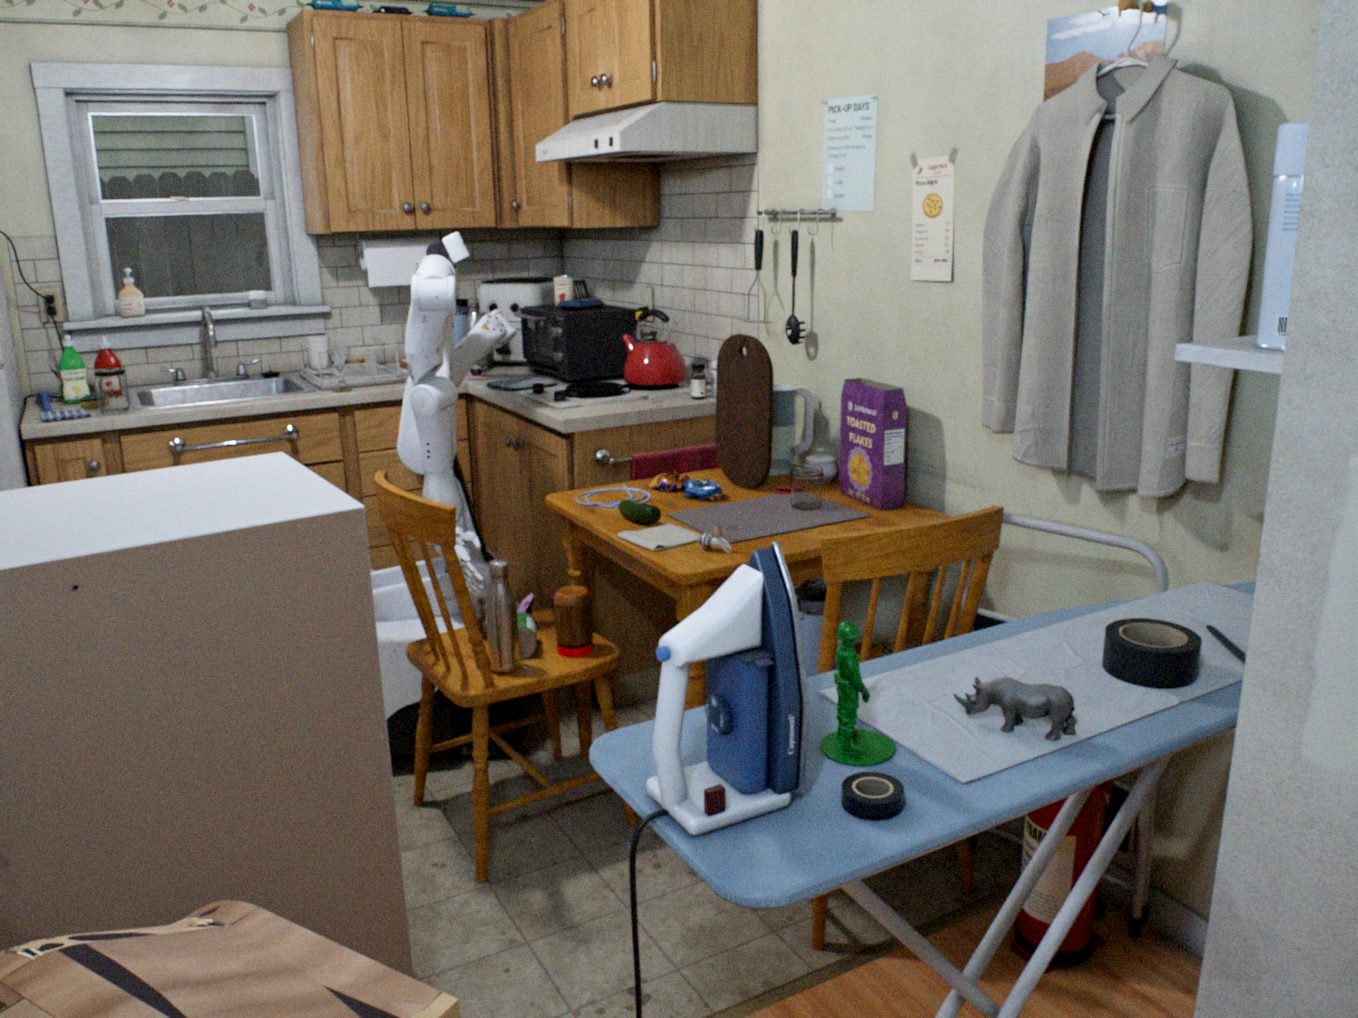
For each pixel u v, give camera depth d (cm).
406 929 179.3
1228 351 111.6
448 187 377.0
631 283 386.8
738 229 320.0
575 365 350.7
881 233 264.2
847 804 105.5
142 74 349.4
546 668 242.9
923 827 102.8
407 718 283.6
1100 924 220.1
